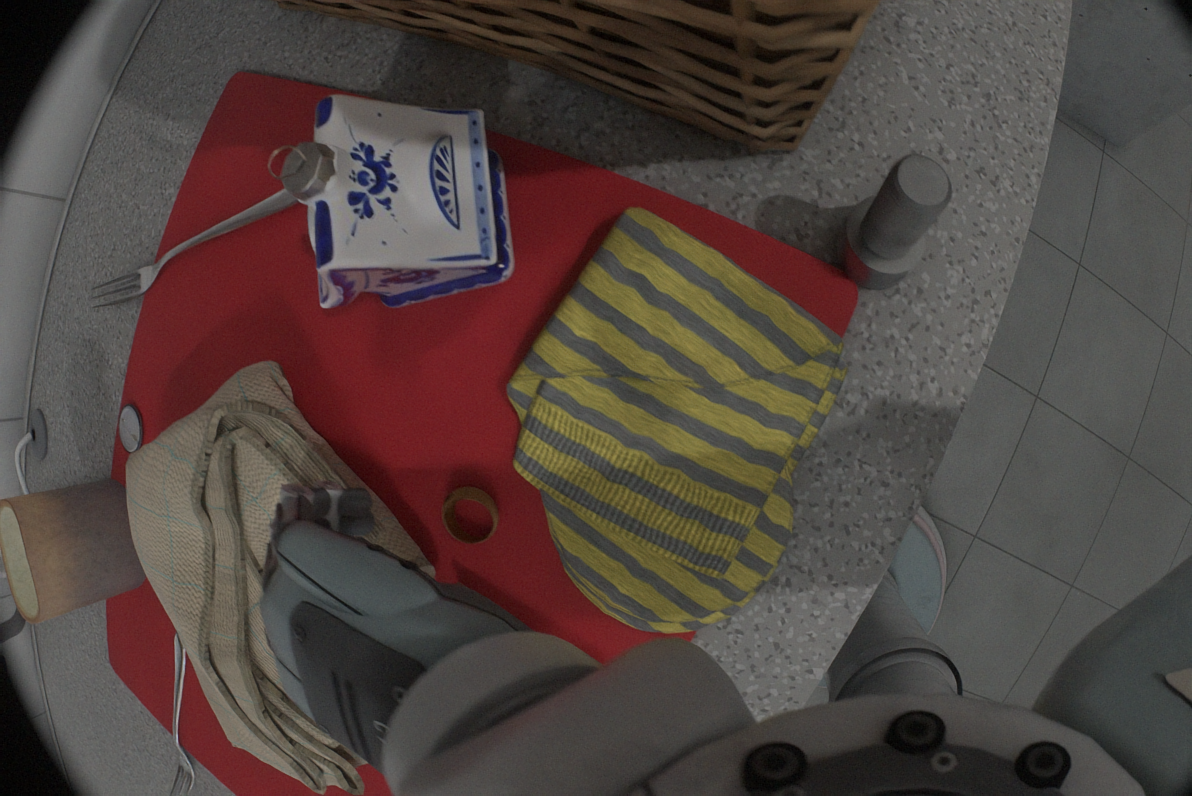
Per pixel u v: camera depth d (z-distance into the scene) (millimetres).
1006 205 211
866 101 218
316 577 105
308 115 256
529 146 238
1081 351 999
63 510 231
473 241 193
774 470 221
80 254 303
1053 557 1028
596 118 237
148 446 226
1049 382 1016
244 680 217
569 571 243
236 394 234
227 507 217
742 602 234
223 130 267
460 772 57
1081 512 1013
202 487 208
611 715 65
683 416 224
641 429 227
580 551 237
